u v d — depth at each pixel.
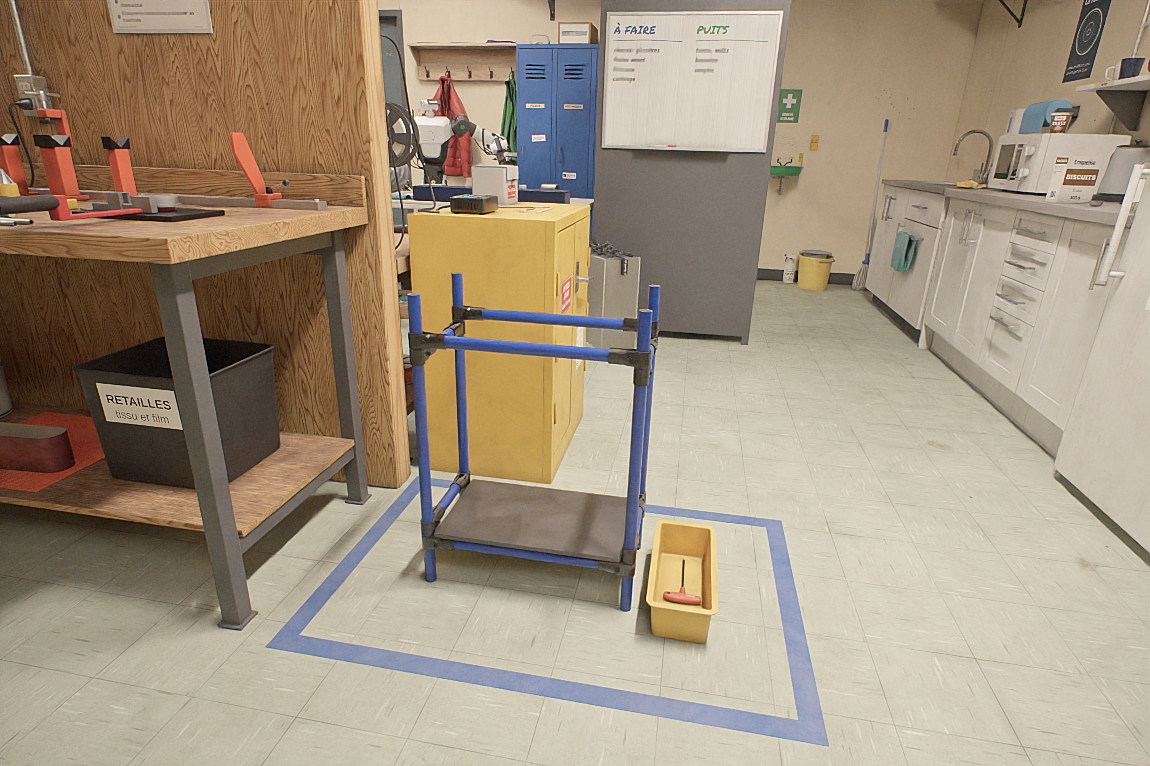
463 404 1.722
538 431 2.046
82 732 1.183
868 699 1.306
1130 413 1.873
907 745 1.206
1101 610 1.587
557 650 1.409
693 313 3.702
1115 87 2.768
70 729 1.188
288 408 2.016
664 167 3.462
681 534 1.725
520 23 5.340
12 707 1.230
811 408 2.806
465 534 1.560
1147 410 1.806
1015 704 1.304
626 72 3.328
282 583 1.597
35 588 1.554
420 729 1.209
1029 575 1.713
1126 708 1.302
